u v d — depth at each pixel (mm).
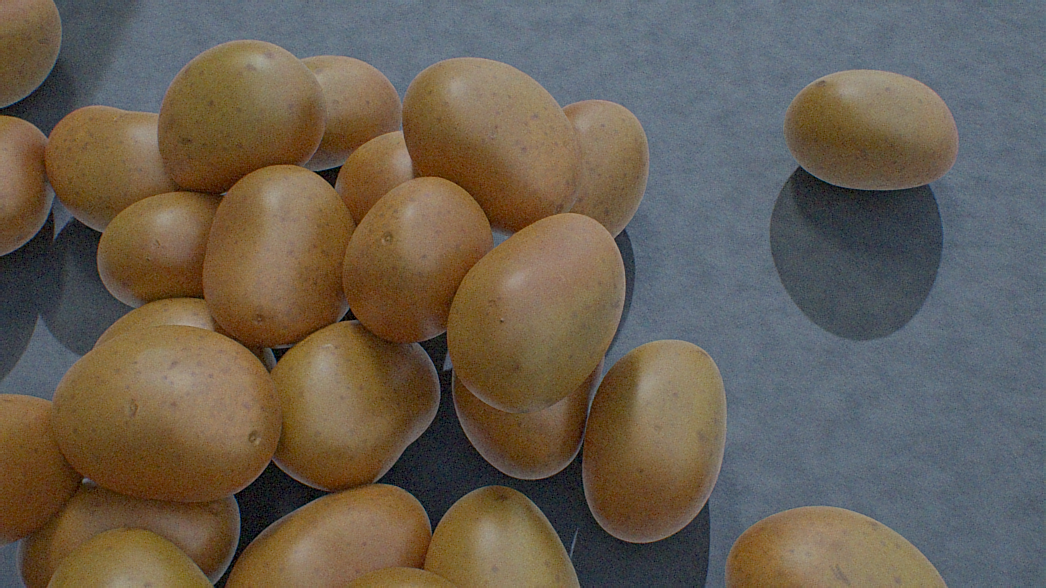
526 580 353
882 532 372
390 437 394
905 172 477
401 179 432
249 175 423
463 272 373
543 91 424
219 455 348
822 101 475
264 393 363
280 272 398
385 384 397
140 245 424
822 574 354
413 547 376
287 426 381
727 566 381
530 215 409
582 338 354
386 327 396
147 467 351
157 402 346
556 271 349
